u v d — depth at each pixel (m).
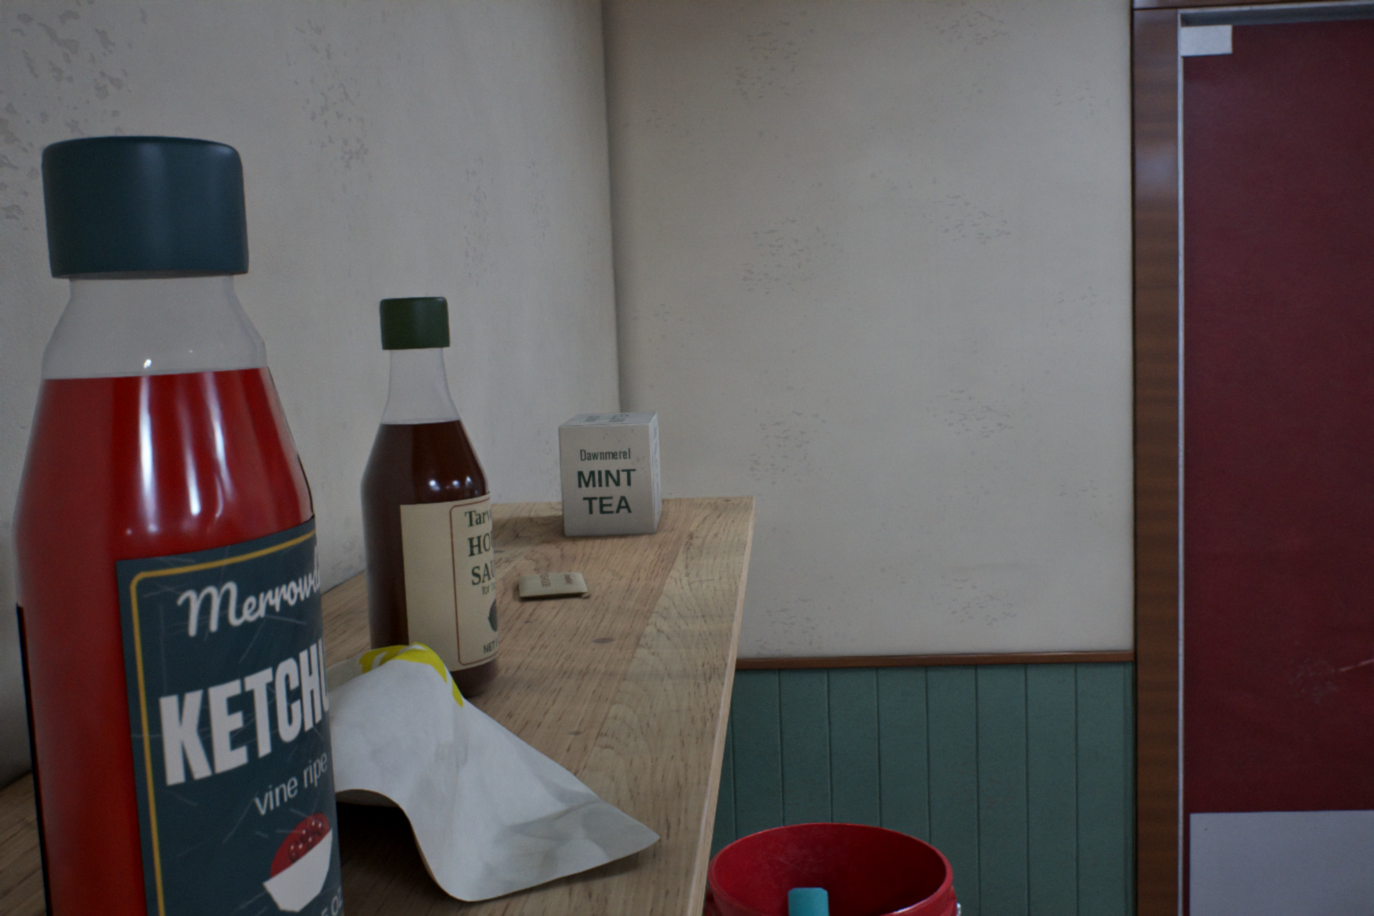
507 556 0.927
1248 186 2.289
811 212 2.303
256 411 0.271
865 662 2.369
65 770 0.249
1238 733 2.392
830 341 2.325
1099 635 2.346
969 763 2.386
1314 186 2.281
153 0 0.624
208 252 0.260
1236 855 2.415
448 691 0.389
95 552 0.243
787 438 2.348
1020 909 2.408
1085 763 2.371
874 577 2.364
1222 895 2.425
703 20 2.281
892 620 2.370
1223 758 2.399
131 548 0.244
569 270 1.838
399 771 0.343
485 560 0.573
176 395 0.252
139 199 0.252
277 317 0.767
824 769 2.406
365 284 0.932
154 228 0.253
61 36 0.542
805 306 2.321
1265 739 2.389
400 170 1.028
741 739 2.411
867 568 2.363
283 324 0.776
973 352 2.309
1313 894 2.412
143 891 0.250
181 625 0.248
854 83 2.275
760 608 2.384
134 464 0.246
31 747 0.262
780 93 2.285
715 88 2.292
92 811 0.249
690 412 2.355
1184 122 2.285
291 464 0.282
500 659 0.638
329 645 0.681
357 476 0.902
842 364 2.327
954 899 1.110
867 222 2.298
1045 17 2.241
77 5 0.555
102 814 0.248
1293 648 2.368
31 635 0.249
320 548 0.826
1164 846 2.365
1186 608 2.374
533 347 1.554
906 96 2.271
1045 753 2.374
